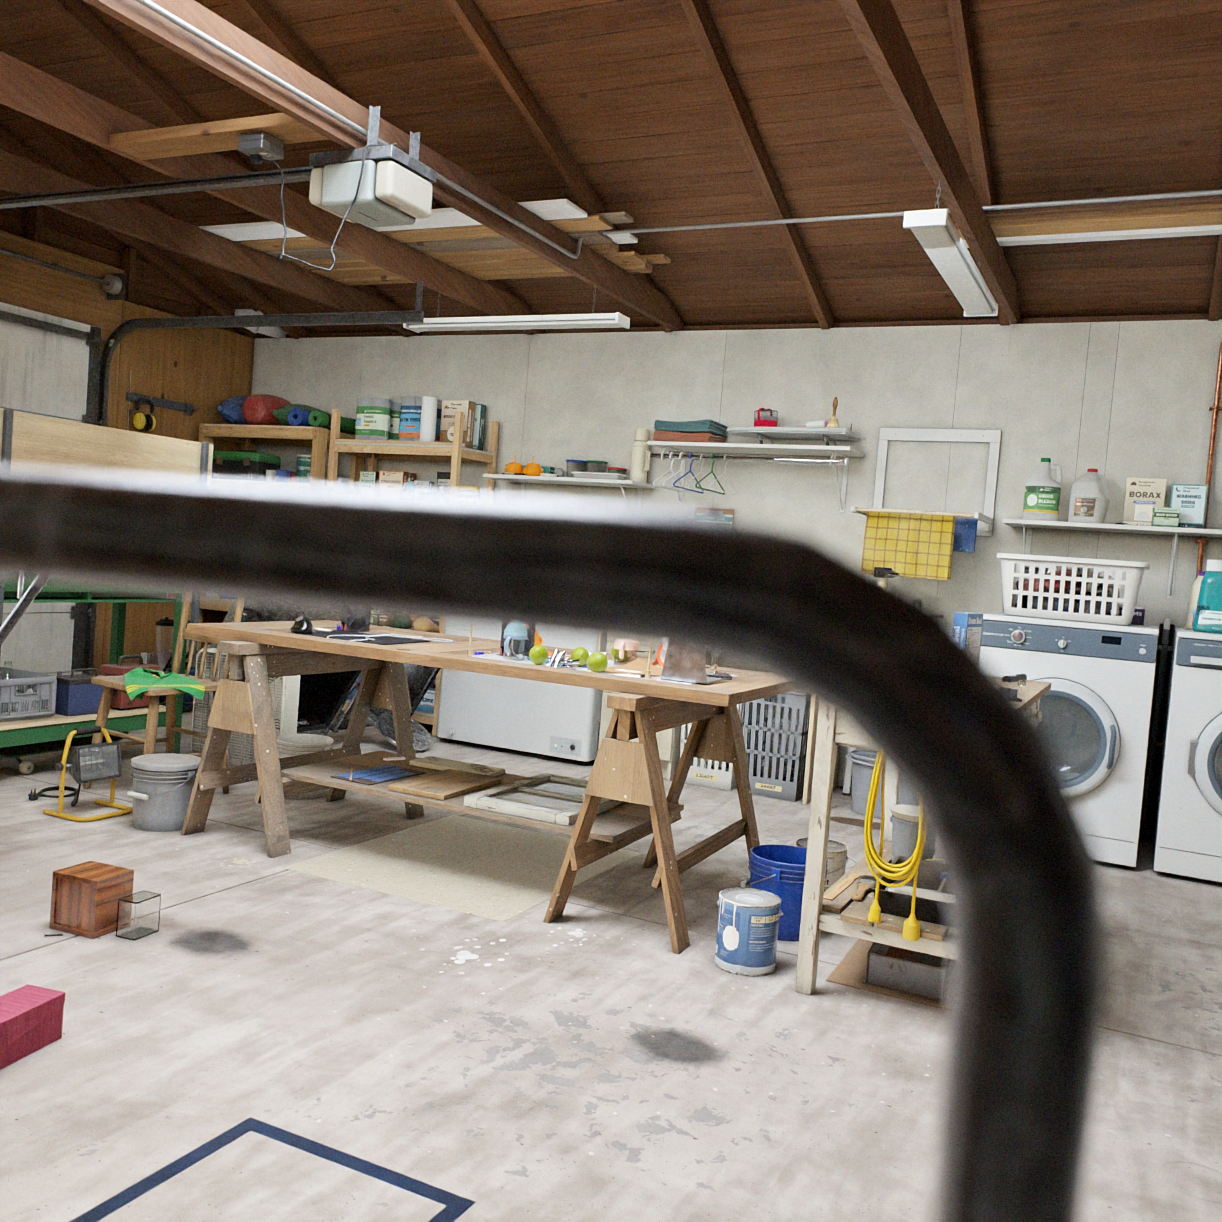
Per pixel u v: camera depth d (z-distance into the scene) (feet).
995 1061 0.509
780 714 19.363
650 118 15.302
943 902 9.230
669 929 10.273
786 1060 8.209
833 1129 7.251
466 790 12.382
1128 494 16.519
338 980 9.036
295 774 12.701
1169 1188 6.879
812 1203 6.388
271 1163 6.367
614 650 12.621
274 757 12.533
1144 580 16.886
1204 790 14.164
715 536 0.516
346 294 20.705
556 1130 6.962
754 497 19.549
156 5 9.518
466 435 21.201
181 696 16.956
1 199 14.983
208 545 0.601
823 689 0.502
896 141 14.709
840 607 0.494
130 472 15.576
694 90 14.604
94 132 12.471
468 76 15.288
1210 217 13.530
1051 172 14.654
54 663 20.594
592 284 17.239
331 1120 6.878
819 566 0.503
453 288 18.776
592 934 10.592
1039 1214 0.517
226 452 23.049
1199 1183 6.968
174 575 0.617
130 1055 7.520
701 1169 6.649
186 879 11.307
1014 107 13.713
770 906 9.845
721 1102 7.491
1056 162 14.460
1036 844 0.483
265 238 17.855
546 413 21.349
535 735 19.271
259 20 14.697
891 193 15.722
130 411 21.787
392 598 0.571
